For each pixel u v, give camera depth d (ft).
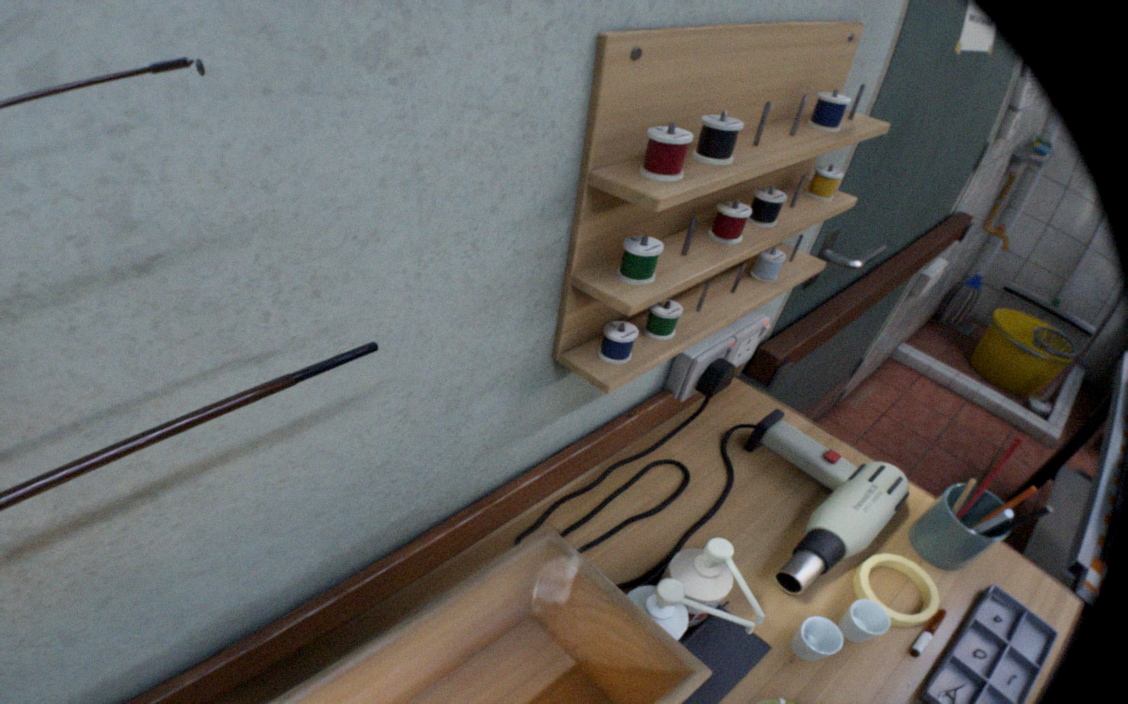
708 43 1.277
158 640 1.463
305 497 1.473
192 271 0.916
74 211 0.747
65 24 0.599
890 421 6.418
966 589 1.986
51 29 0.592
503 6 0.942
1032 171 6.439
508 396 1.782
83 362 0.890
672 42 1.206
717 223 1.664
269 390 0.840
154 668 1.531
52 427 0.922
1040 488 5.597
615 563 2.123
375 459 1.557
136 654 1.441
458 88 0.999
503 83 1.049
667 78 1.272
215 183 0.849
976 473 5.794
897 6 1.770
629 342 1.663
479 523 2.088
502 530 2.232
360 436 1.454
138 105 0.714
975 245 6.832
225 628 1.625
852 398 6.718
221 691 1.709
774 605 1.981
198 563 1.374
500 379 1.692
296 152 0.897
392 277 1.189
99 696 1.452
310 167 0.928
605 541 2.195
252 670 1.744
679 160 1.245
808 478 2.422
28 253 0.740
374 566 1.870
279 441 1.287
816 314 3.263
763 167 1.394
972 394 6.622
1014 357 6.526
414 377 1.439
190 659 1.614
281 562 1.590
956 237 4.455
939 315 8.133
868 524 1.994
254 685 1.773
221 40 0.724
